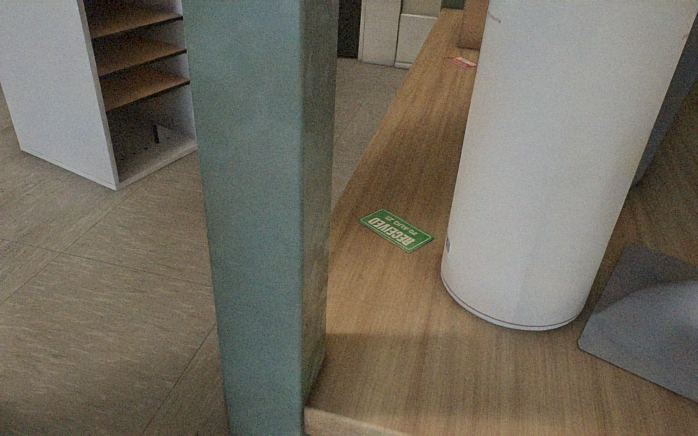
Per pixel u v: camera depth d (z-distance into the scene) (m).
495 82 0.384
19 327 0.745
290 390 0.373
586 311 0.485
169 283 0.832
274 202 0.293
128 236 0.928
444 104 0.886
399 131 0.791
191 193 1.052
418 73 1.010
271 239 0.307
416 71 1.020
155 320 0.765
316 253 0.339
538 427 0.383
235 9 0.243
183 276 0.847
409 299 0.490
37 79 1.017
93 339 0.732
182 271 0.857
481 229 0.435
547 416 0.391
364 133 1.312
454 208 0.471
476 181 0.426
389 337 0.450
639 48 0.331
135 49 1.091
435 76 1.000
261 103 0.264
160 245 0.910
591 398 0.406
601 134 0.362
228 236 0.315
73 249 0.893
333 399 0.396
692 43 0.550
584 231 0.407
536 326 0.458
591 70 0.340
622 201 0.414
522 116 0.374
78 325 0.752
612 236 0.586
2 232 0.924
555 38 0.339
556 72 0.348
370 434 0.383
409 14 1.654
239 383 0.384
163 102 1.228
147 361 0.704
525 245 0.417
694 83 1.024
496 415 0.390
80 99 0.974
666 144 0.790
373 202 0.625
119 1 1.151
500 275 0.440
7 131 1.247
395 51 1.711
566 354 0.442
